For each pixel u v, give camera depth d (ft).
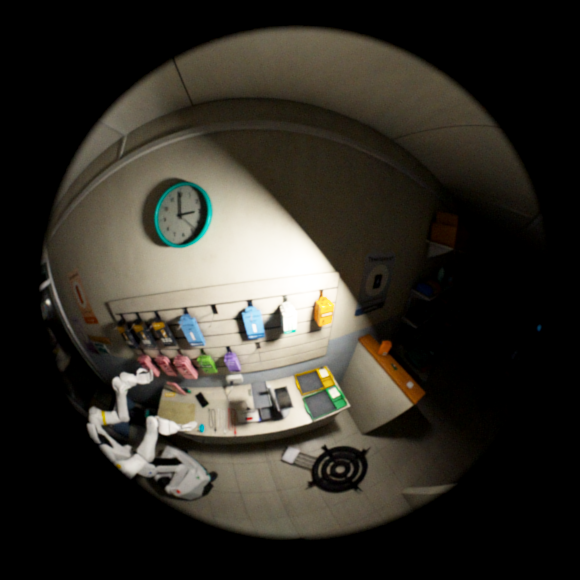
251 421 2.174
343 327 3.331
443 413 2.464
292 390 3.146
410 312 4.313
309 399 2.885
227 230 1.775
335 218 2.179
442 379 4.186
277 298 2.372
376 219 2.417
